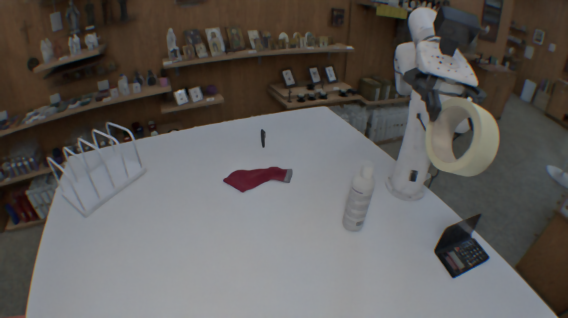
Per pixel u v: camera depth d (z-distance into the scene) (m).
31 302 0.400
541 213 1.740
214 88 1.853
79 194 0.681
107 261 0.528
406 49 0.530
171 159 0.867
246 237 0.615
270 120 1.099
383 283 0.508
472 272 0.504
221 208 0.690
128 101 1.749
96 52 1.257
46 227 0.585
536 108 4.290
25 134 1.480
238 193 0.739
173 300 0.472
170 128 1.891
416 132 0.623
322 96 1.974
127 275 0.506
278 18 1.851
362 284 0.510
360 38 2.178
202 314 0.453
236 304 0.476
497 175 2.225
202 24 1.673
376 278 0.520
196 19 1.638
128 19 1.376
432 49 0.387
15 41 1.138
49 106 1.453
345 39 2.155
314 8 1.901
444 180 2.164
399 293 0.485
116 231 0.604
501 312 0.405
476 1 2.421
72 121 1.624
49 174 1.724
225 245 0.594
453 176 2.212
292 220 0.661
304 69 2.176
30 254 1.376
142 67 1.666
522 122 3.477
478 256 0.527
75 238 0.570
